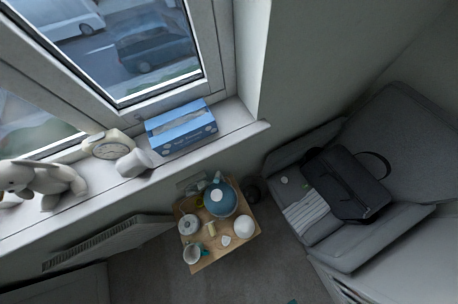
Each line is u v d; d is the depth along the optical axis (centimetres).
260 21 29.7
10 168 33.9
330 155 77.5
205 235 77.8
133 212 72.8
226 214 73.9
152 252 122.3
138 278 115.4
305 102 63.4
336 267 67.7
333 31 37.5
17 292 71.0
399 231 69.3
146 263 119.3
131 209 68.6
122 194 46.3
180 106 53.9
